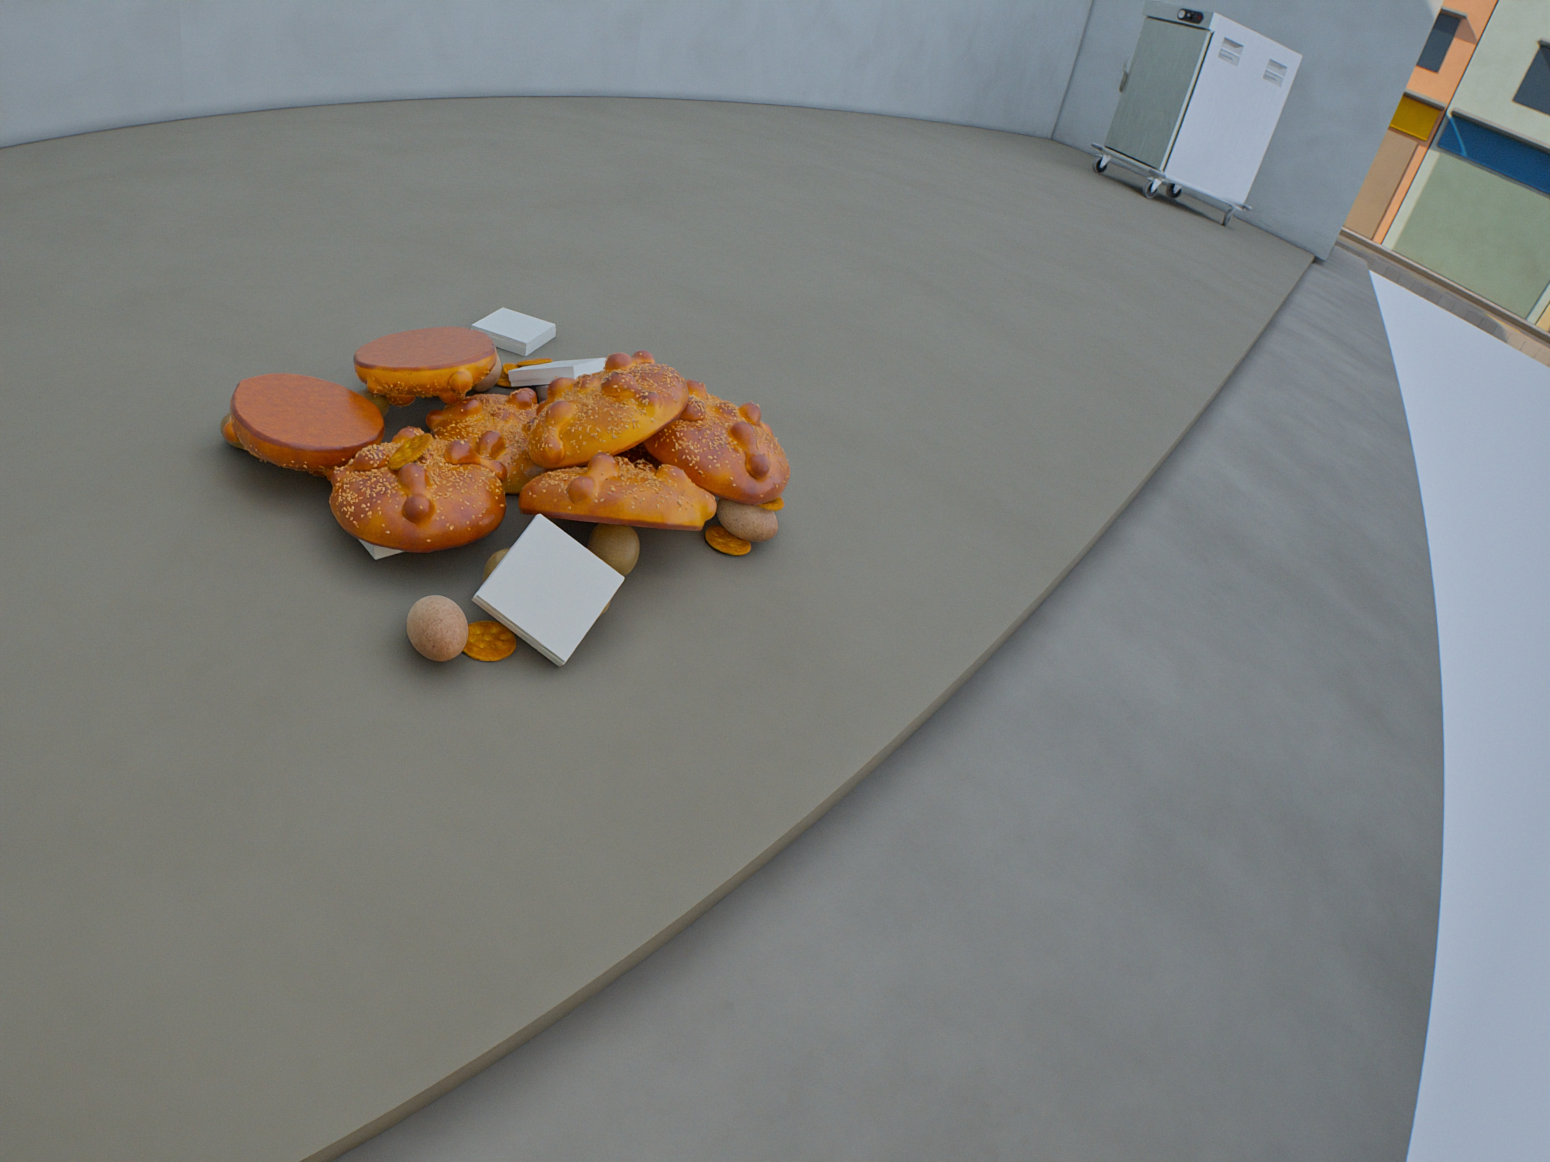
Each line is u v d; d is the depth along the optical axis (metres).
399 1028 0.422
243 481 0.822
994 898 0.540
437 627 0.610
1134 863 0.552
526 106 2.768
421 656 0.648
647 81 3.241
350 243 1.403
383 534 0.687
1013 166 3.496
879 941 0.519
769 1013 0.482
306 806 0.536
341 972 0.447
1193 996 0.451
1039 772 0.635
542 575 0.643
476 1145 0.419
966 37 4.288
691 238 1.570
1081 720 0.683
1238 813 0.582
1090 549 0.909
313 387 0.854
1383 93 3.321
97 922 0.459
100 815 0.519
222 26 2.245
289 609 0.682
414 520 0.678
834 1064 0.450
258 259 1.326
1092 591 0.845
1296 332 2.162
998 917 0.526
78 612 0.666
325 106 2.565
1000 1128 0.402
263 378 0.847
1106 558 0.901
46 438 0.873
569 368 0.908
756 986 0.498
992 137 4.601
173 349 1.050
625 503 0.645
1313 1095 0.366
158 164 1.873
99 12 2.027
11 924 0.451
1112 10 4.854
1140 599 0.837
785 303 1.321
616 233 1.548
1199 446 1.210
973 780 0.631
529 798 0.549
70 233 1.442
